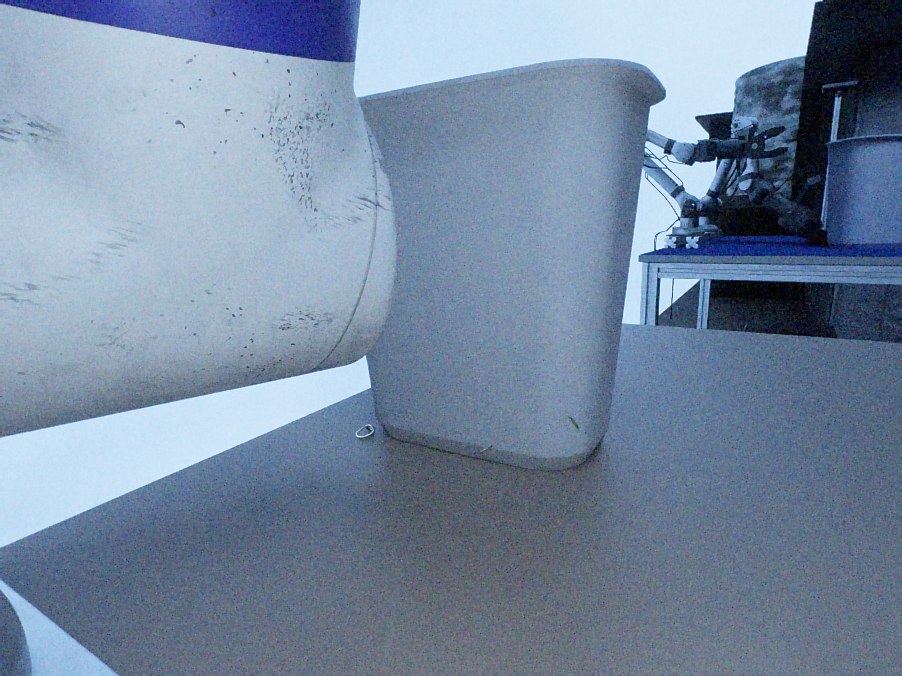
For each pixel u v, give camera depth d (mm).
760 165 4031
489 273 421
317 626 287
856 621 279
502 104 379
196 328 208
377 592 312
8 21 151
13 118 163
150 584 326
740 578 314
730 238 2466
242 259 205
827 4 2737
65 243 172
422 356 478
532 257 400
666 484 427
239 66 172
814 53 3582
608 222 396
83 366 191
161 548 363
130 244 183
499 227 406
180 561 348
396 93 407
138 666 265
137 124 167
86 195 174
